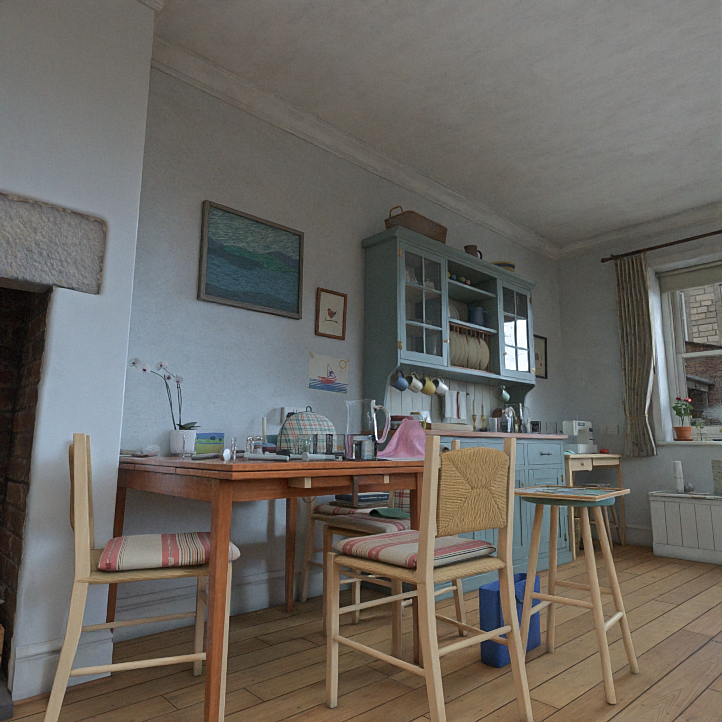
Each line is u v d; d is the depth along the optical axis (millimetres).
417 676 1856
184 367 2509
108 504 1894
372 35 2512
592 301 4930
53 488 1784
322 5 2343
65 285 1905
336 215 3293
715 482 3888
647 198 4129
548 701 1681
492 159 3586
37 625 1709
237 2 2330
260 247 2850
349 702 1665
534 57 2646
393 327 3120
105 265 1988
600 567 3572
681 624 2427
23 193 1828
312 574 2836
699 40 2528
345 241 3319
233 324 2714
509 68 2724
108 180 2028
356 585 2420
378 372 3169
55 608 1747
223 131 2809
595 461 4209
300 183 3127
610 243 4837
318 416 2401
